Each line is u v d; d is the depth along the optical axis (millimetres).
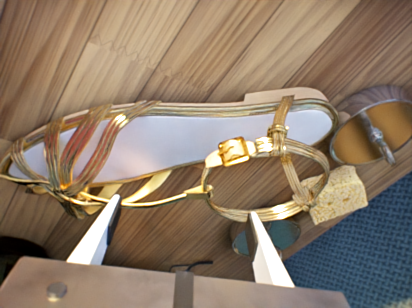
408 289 750
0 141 267
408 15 249
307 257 965
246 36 240
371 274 817
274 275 179
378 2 238
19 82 236
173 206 363
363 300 818
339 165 361
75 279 128
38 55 224
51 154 248
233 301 131
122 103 262
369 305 805
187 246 425
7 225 340
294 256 998
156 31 226
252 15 230
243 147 237
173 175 329
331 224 447
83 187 251
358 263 848
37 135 258
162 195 347
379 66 278
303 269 965
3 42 215
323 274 917
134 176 302
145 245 408
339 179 355
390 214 810
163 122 262
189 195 249
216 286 136
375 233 829
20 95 243
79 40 222
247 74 262
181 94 265
